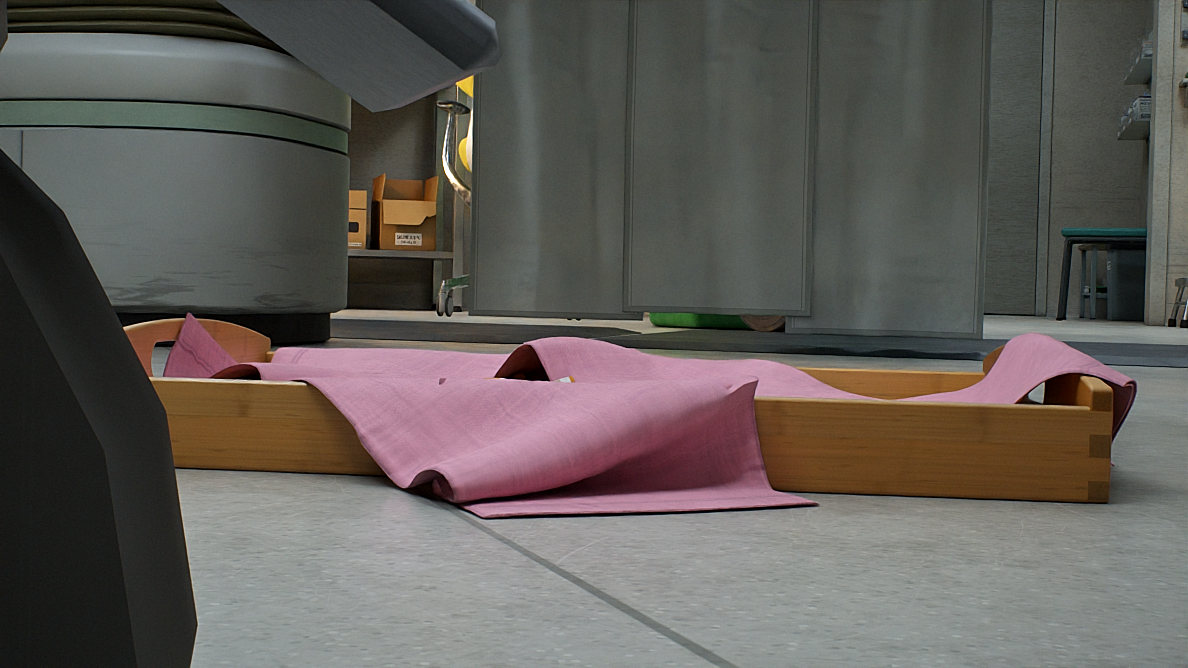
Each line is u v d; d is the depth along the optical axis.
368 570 0.451
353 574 0.444
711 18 2.281
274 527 0.526
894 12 2.211
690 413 0.625
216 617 0.382
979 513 0.603
